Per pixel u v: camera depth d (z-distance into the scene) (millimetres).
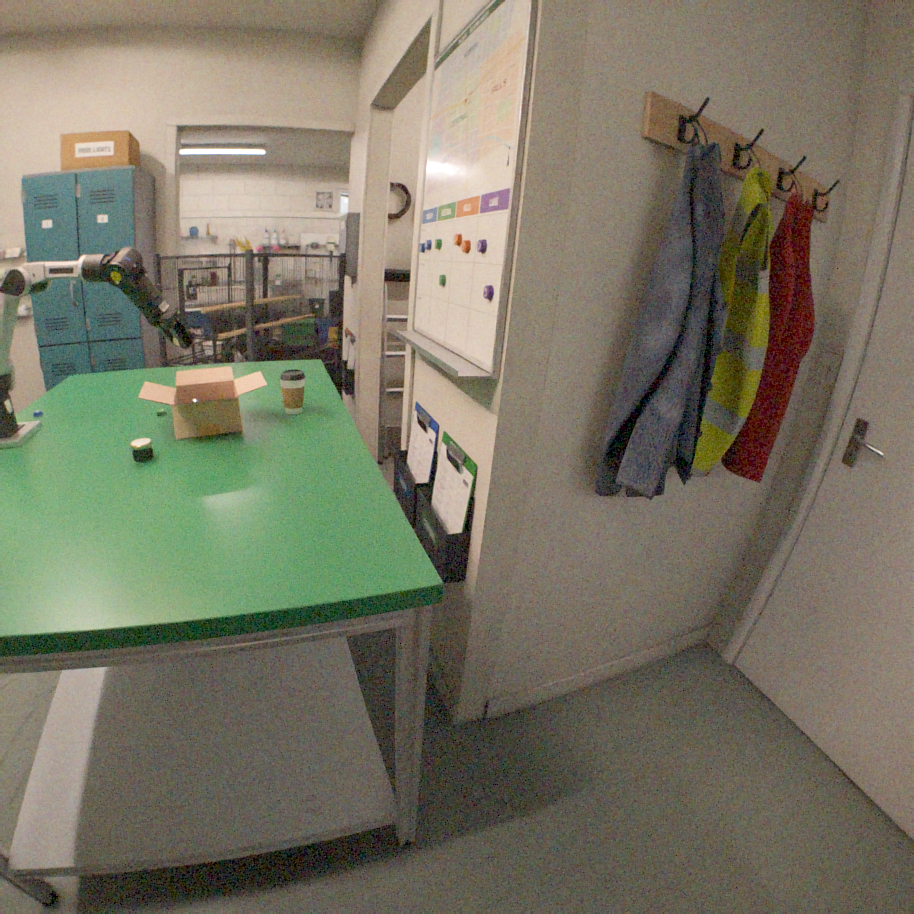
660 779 1176
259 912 767
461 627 1222
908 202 866
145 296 805
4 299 715
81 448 859
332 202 6088
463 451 1105
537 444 990
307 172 5812
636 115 742
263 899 797
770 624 1453
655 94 716
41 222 1620
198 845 724
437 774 1184
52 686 1186
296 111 2190
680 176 831
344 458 933
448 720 1364
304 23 1873
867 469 1109
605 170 775
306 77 2115
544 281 835
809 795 1064
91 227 1736
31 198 1551
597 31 643
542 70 653
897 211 904
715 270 806
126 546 584
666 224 870
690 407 882
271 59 2000
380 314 2361
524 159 727
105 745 873
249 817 807
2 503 625
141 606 485
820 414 1247
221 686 1118
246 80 2009
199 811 793
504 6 681
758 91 795
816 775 1126
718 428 1018
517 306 838
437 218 1126
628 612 1415
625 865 938
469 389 1051
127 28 1626
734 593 1612
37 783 728
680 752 1262
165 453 877
